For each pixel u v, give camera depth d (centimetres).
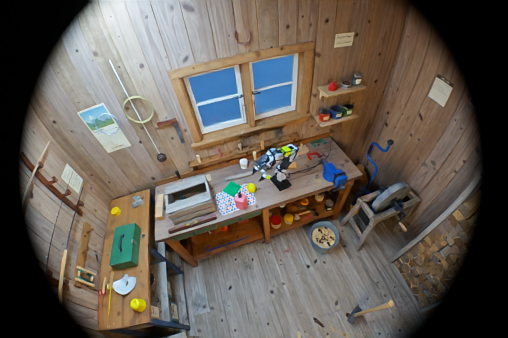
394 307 176.1
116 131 143.4
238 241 223.4
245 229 232.0
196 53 126.4
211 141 173.9
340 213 252.4
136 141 157.5
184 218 163.1
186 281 216.0
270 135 195.3
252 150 191.7
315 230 219.4
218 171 200.9
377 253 214.3
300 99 176.9
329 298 191.6
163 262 183.0
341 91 162.5
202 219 161.3
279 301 195.2
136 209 179.7
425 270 158.1
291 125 194.2
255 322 184.6
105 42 104.8
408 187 173.9
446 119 141.0
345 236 232.2
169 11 105.2
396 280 192.7
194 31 116.9
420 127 168.2
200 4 107.4
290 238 238.1
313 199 249.4
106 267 145.0
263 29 127.3
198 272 221.7
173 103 145.5
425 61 142.6
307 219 232.7
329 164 179.8
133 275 140.1
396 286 188.8
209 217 161.9
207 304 199.0
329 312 183.2
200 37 120.3
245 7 115.2
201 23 114.8
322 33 139.2
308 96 174.0
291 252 227.1
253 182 187.4
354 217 246.6
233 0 110.7
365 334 165.4
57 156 131.7
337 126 214.0
